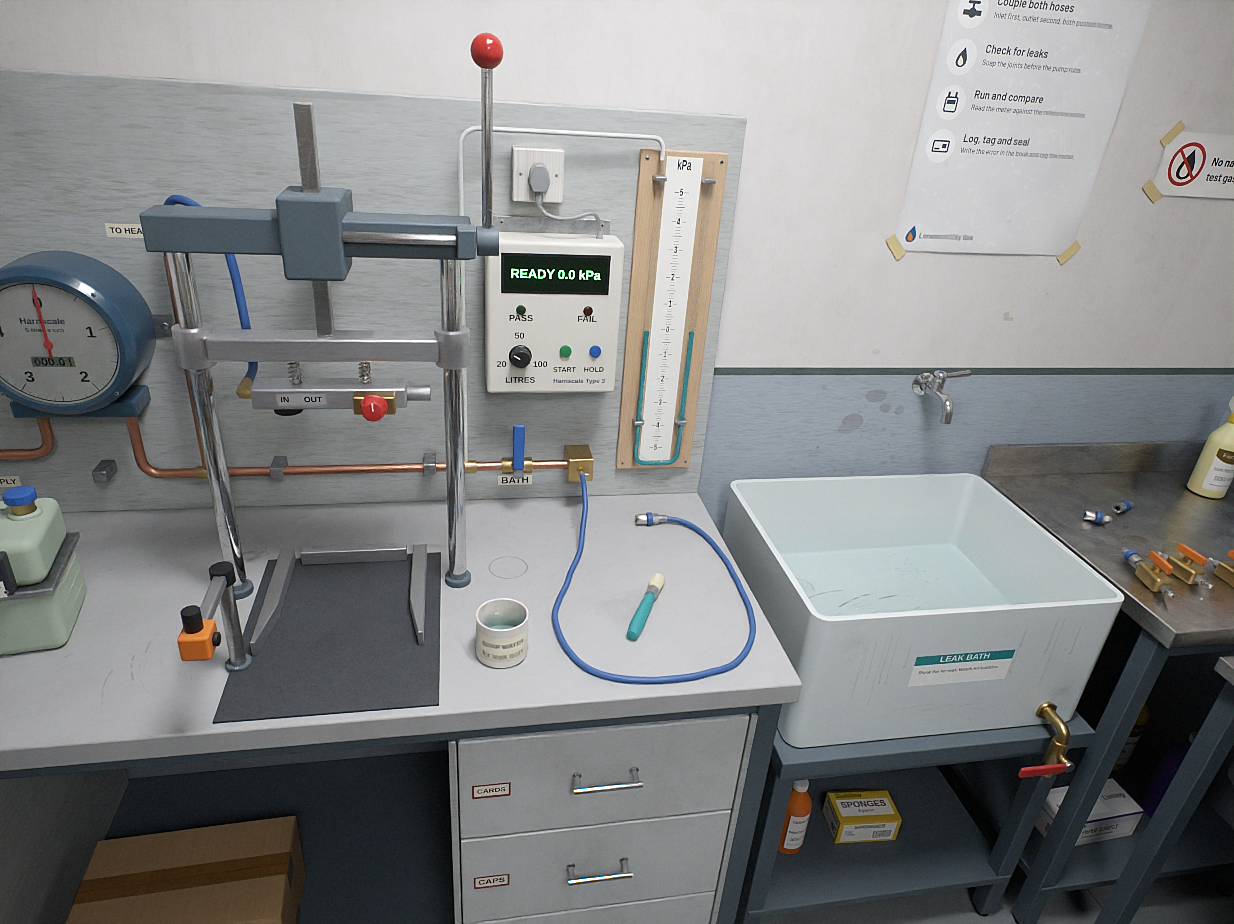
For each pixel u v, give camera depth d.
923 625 1.397
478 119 1.333
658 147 1.407
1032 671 1.507
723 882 1.485
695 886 1.475
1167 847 1.612
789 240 1.597
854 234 1.617
